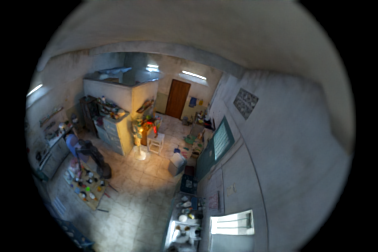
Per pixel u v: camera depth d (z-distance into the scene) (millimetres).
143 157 2791
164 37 1110
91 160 1823
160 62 3651
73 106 1630
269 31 218
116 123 1772
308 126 327
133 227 1055
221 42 793
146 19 444
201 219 1219
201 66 3623
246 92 1467
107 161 2132
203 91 4262
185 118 4858
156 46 1519
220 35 614
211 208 1077
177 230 1039
